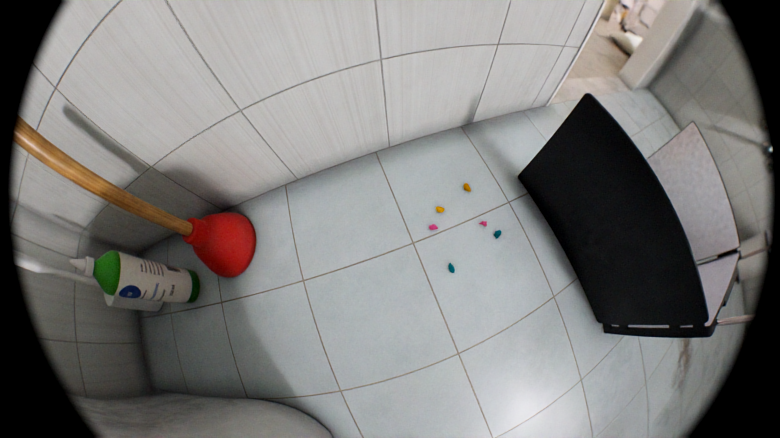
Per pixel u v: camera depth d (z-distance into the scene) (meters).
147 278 0.196
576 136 0.222
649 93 0.571
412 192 0.383
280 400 0.233
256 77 0.198
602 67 0.614
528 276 0.308
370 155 0.421
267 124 0.264
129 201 0.139
